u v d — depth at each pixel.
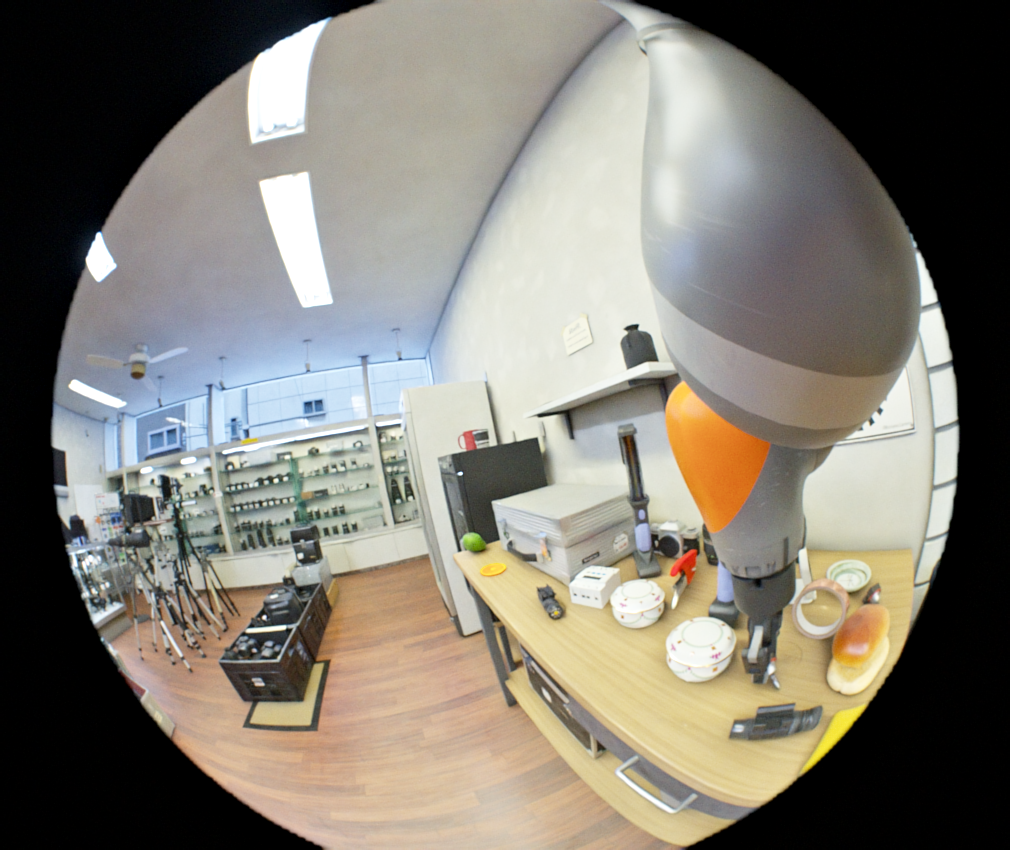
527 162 0.949
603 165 0.626
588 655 0.347
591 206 0.738
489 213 1.383
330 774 0.402
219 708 0.477
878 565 0.156
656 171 0.055
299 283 1.620
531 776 0.496
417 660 1.285
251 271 1.179
